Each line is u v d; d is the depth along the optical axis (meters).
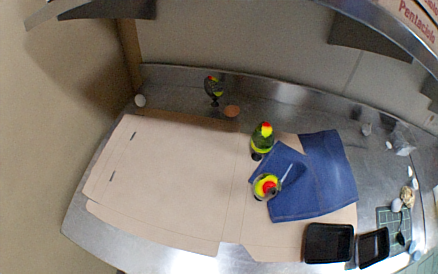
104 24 0.539
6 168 0.229
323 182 0.492
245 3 0.493
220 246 0.389
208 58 0.695
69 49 0.416
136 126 0.624
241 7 0.508
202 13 0.550
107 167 0.511
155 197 0.464
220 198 0.471
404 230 0.317
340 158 0.550
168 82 0.778
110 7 0.356
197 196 0.473
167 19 0.585
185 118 0.654
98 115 0.661
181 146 0.576
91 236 0.366
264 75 0.701
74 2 0.150
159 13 0.567
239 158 0.554
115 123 0.635
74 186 0.543
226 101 0.723
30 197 0.315
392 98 0.558
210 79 0.605
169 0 0.522
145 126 0.625
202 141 0.591
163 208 0.445
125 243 0.372
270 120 0.665
